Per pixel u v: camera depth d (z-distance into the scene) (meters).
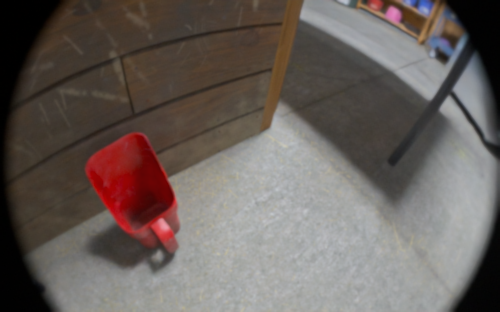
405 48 2.081
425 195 0.747
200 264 0.520
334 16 2.231
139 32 0.319
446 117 1.211
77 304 0.383
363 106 1.045
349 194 0.707
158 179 0.507
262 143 0.792
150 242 0.479
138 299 0.436
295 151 0.790
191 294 0.470
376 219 0.659
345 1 2.888
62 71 0.266
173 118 0.517
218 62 0.483
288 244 0.582
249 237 0.582
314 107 0.967
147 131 0.489
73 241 0.481
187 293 0.470
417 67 1.724
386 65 1.507
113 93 0.367
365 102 1.074
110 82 0.347
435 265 0.563
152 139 0.517
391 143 0.904
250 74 0.586
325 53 1.386
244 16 0.428
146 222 0.558
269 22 0.480
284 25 0.516
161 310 0.432
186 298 0.462
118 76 0.351
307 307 0.480
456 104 1.431
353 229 0.629
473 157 0.994
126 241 0.520
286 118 0.892
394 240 0.616
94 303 0.399
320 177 0.734
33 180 0.334
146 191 0.527
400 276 0.540
